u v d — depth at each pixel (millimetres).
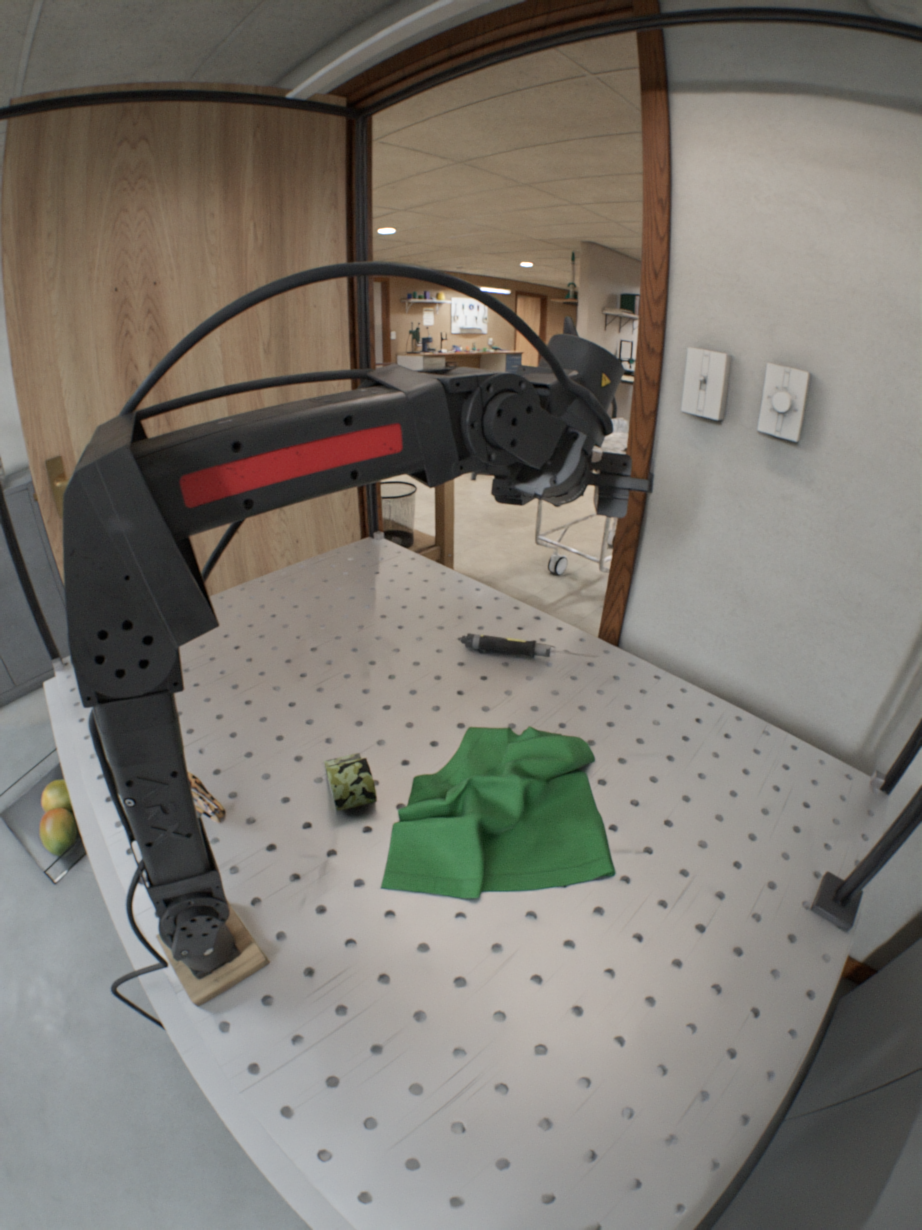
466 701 765
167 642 232
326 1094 310
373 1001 393
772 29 297
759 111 426
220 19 596
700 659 971
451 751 678
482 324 8171
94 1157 500
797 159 439
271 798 602
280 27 709
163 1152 571
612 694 773
